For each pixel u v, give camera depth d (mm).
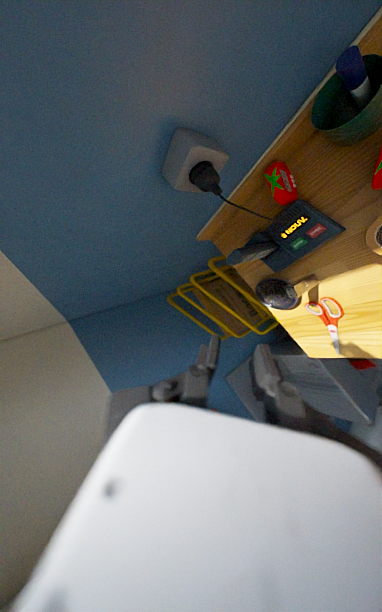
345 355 445
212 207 432
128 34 138
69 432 689
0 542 521
